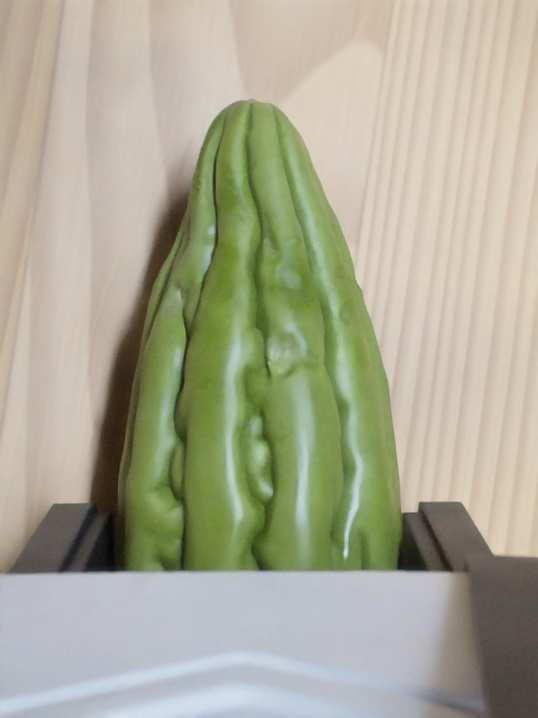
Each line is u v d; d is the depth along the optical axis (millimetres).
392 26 187
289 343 149
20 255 178
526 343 190
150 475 151
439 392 188
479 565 95
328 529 147
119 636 83
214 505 146
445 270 188
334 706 72
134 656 80
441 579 95
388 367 187
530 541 190
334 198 185
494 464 189
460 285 188
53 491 179
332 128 185
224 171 155
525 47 190
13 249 178
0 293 178
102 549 160
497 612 81
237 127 157
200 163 159
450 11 188
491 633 76
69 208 179
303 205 156
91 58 180
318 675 78
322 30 185
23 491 178
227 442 146
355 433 151
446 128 188
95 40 180
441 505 167
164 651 80
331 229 157
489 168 189
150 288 181
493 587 88
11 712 73
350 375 151
